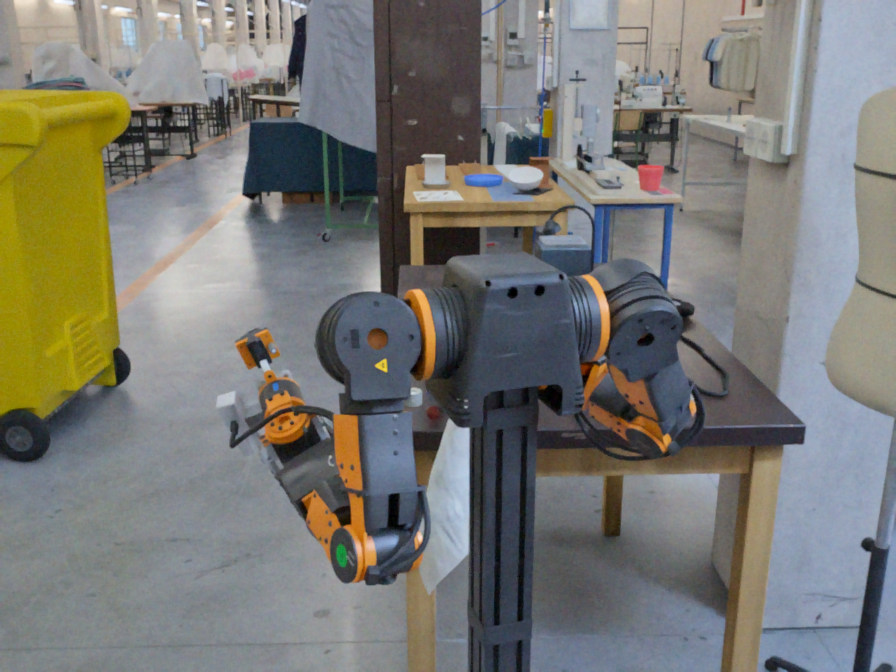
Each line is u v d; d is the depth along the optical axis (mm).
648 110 10663
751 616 1660
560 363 972
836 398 2193
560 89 5451
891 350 1685
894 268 1682
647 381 1076
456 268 988
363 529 916
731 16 13798
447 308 947
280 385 1165
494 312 931
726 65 12543
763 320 2264
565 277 949
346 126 6894
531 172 3965
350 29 6674
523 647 1106
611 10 5324
